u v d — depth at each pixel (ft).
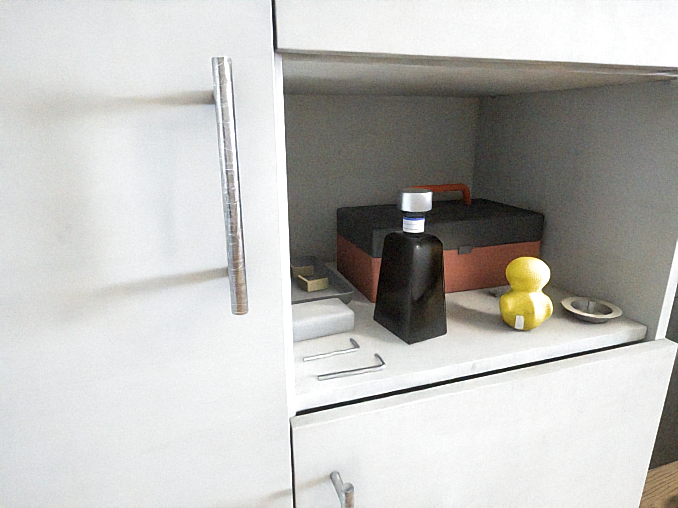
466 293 2.257
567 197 2.223
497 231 2.237
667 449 4.713
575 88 2.116
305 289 2.256
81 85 0.921
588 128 2.069
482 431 1.590
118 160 0.981
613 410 1.802
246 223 1.111
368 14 1.067
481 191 2.874
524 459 1.707
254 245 1.133
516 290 1.810
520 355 1.689
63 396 1.084
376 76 1.514
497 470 1.674
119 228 1.020
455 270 2.220
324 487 1.426
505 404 1.590
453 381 3.387
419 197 1.635
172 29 0.946
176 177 1.029
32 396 1.060
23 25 0.864
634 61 1.357
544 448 1.728
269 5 0.993
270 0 0.992
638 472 1.985
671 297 1.821
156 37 0.941
